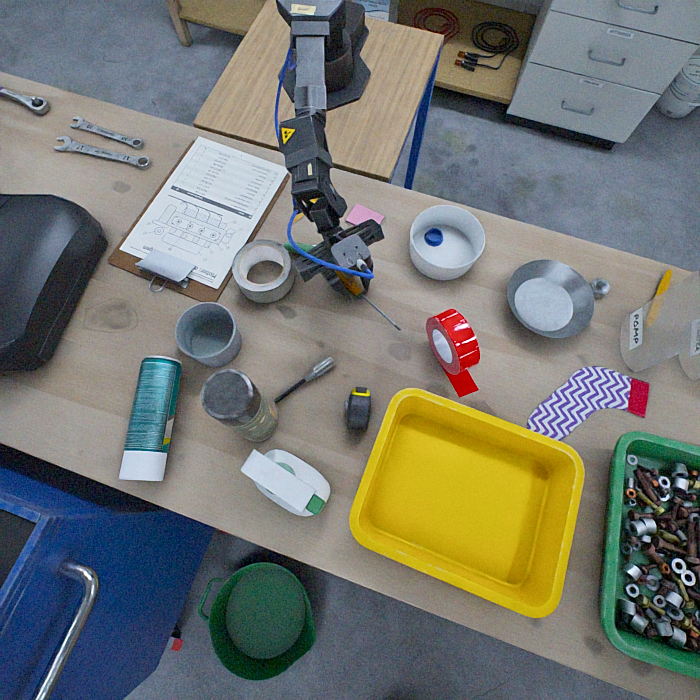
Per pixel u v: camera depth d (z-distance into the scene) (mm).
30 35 2192
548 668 1299
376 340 753
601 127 1828
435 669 1296
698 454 638
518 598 581
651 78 1597
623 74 1617
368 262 607
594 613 616
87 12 2253
